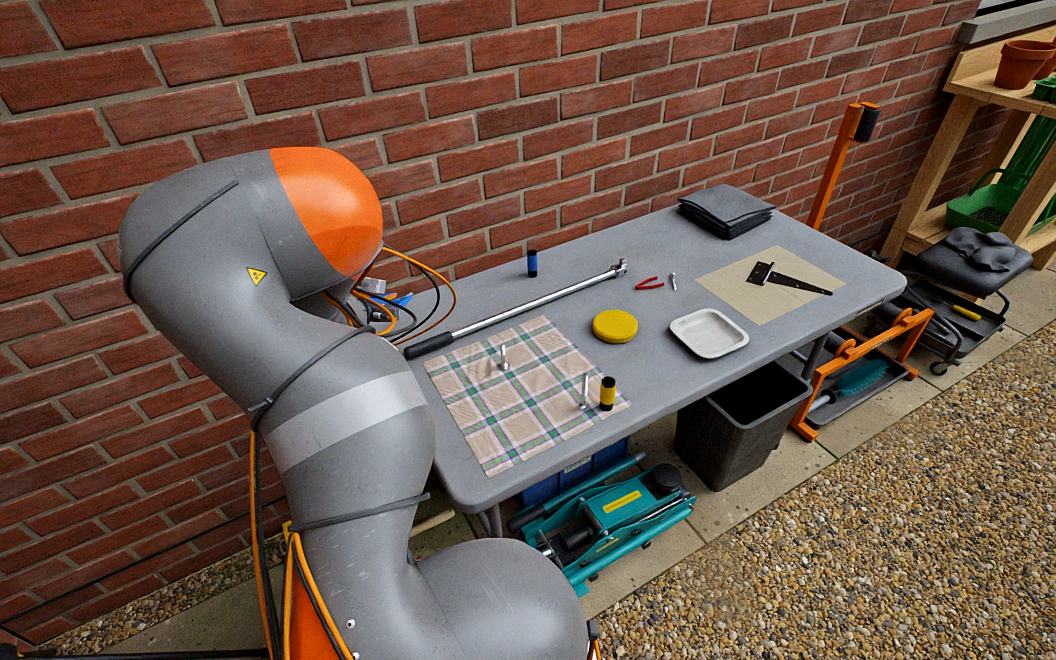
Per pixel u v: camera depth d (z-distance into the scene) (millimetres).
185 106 925
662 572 1524
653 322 1213
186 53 886
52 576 1342
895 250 2474
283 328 425
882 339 1778
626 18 1246
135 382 1163
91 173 916
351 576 382
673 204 1697
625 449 1758
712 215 1469
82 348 1069
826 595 1457
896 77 1899
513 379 1095
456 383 1094
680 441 1754
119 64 853
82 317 1036
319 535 394
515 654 384
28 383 1056
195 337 417
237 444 1390
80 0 790
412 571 434
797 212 2081
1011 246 1875
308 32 953
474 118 1204
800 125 1788
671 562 1540
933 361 2096
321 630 375
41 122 846
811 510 1648
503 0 1086
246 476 1471
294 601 401
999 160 2489
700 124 1555
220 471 1413
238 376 417
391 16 1005
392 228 1259
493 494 899
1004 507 1628
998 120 2480
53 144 868
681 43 1362
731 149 1685
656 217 1567
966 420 1878
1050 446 1786
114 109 880
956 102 2068
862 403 1952
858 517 1623
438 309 1282
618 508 1541
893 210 2476
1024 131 2405
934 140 2178
